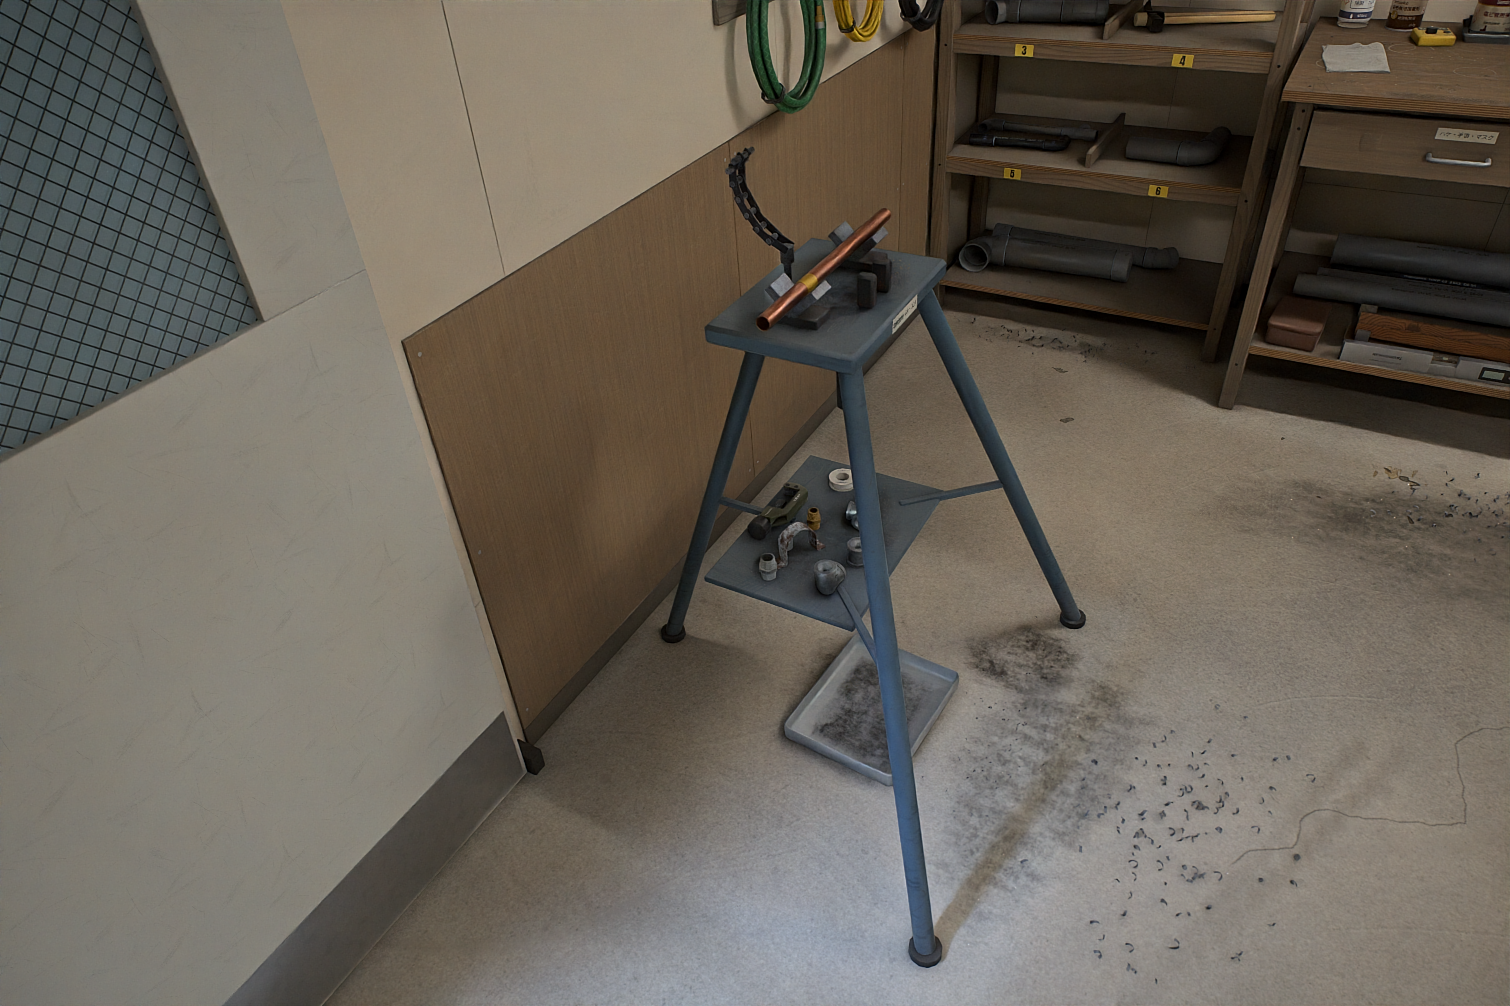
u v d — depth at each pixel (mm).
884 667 1474
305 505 1307
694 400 2184
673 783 1897
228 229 1118
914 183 2979
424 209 1409
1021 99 3246
